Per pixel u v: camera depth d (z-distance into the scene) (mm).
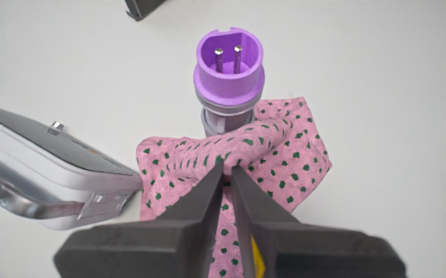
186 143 256
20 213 135
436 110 305
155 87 325
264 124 167
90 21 382
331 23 375
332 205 256
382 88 321
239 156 111
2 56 352
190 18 383
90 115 308
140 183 244
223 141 143
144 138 293
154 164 250
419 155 279
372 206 255
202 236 72
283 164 232
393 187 264
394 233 244
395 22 374
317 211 254
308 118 274
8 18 387
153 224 53
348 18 379
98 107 313
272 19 380
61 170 148
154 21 381
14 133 162
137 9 363
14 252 240
